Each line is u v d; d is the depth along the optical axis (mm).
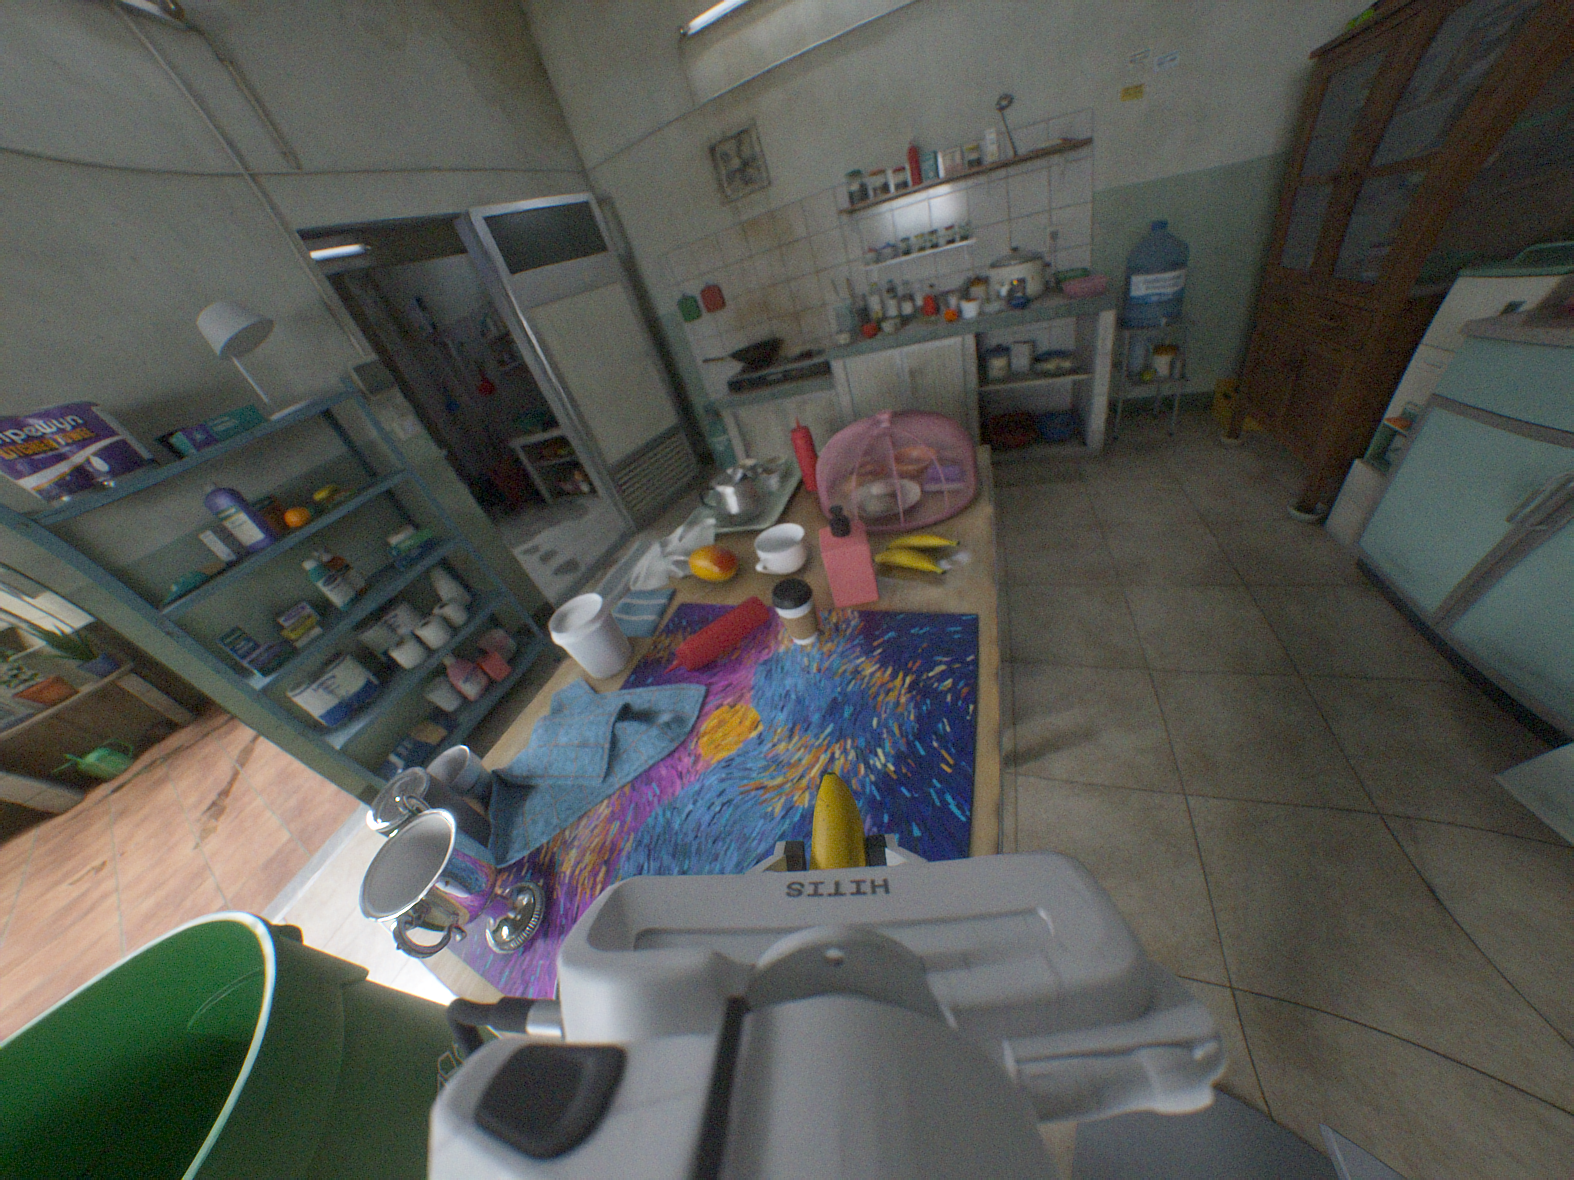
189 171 1127
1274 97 1467
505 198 2152
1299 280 1357
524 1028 121
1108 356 1899
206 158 1163
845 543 699
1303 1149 517
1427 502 946
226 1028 588
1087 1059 89
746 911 154
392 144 1646
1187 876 820
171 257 1115
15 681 2169
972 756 492
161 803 2066
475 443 4823
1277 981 646
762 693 660
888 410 936
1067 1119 82
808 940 119
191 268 1155
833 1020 77
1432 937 624
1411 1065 547
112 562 1035
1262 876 768
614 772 611
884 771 509
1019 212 2066
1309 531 1406
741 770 565
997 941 124
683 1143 58
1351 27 1094
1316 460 1362
